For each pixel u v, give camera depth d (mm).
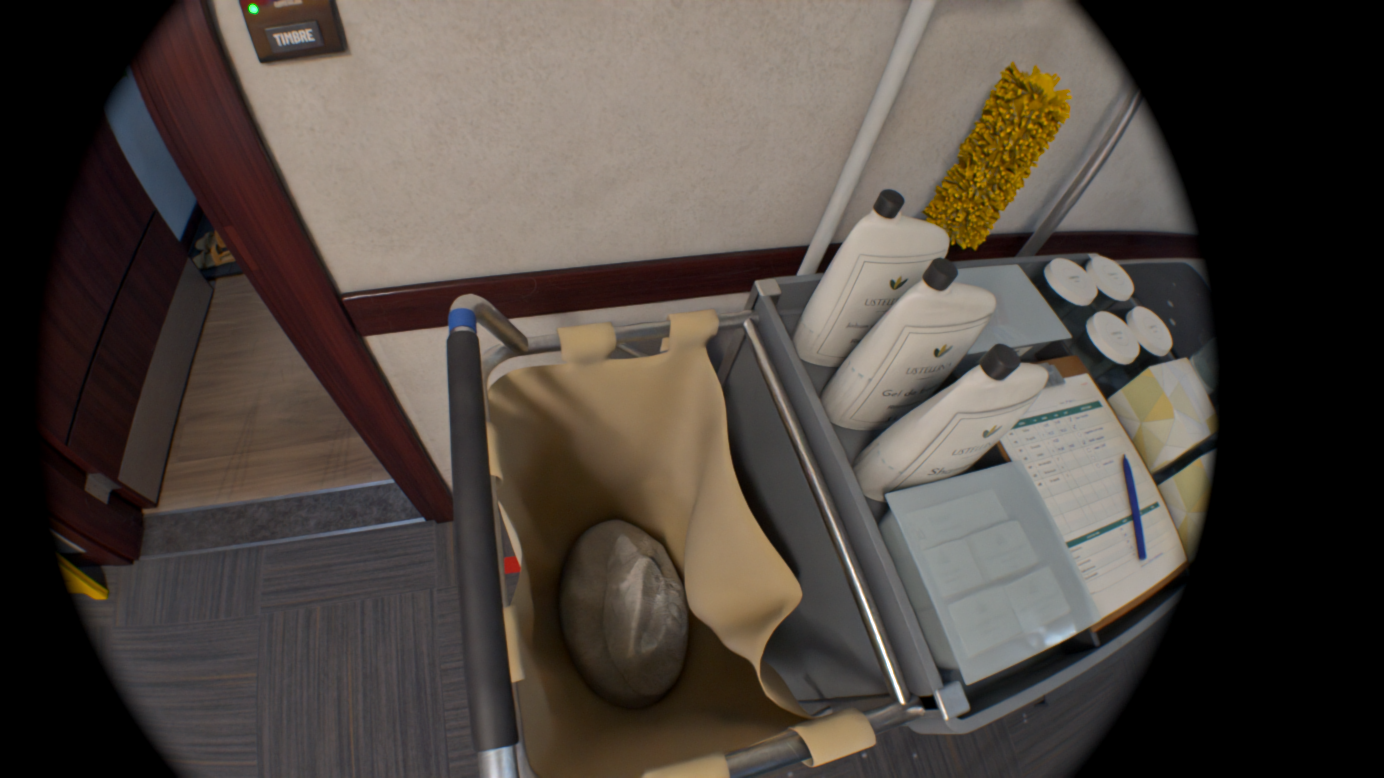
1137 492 541
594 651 881
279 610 1311
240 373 1698
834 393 591
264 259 613
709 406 739
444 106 530
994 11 540
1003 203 636
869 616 473
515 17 471
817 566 608
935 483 526
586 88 549
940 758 1229
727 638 615
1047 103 525
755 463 749
